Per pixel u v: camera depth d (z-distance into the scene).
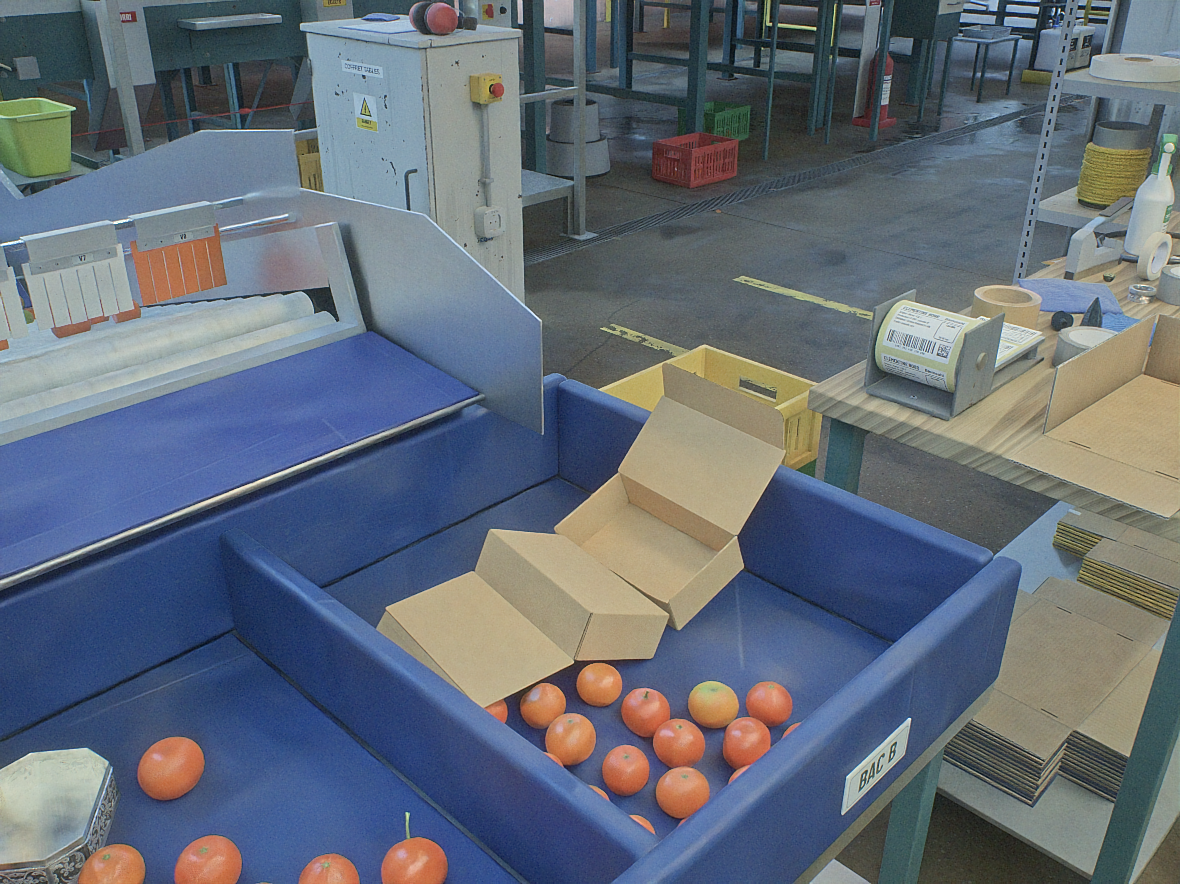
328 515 1.459
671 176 6.102
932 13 7.454
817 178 6.254
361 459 1.473
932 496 2.974
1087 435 1.415
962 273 4.707
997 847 1.883
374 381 1.563
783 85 9.231
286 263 1.818
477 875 1.056
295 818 1.120
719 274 4.688
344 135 3.213
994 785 1.712
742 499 1.429
